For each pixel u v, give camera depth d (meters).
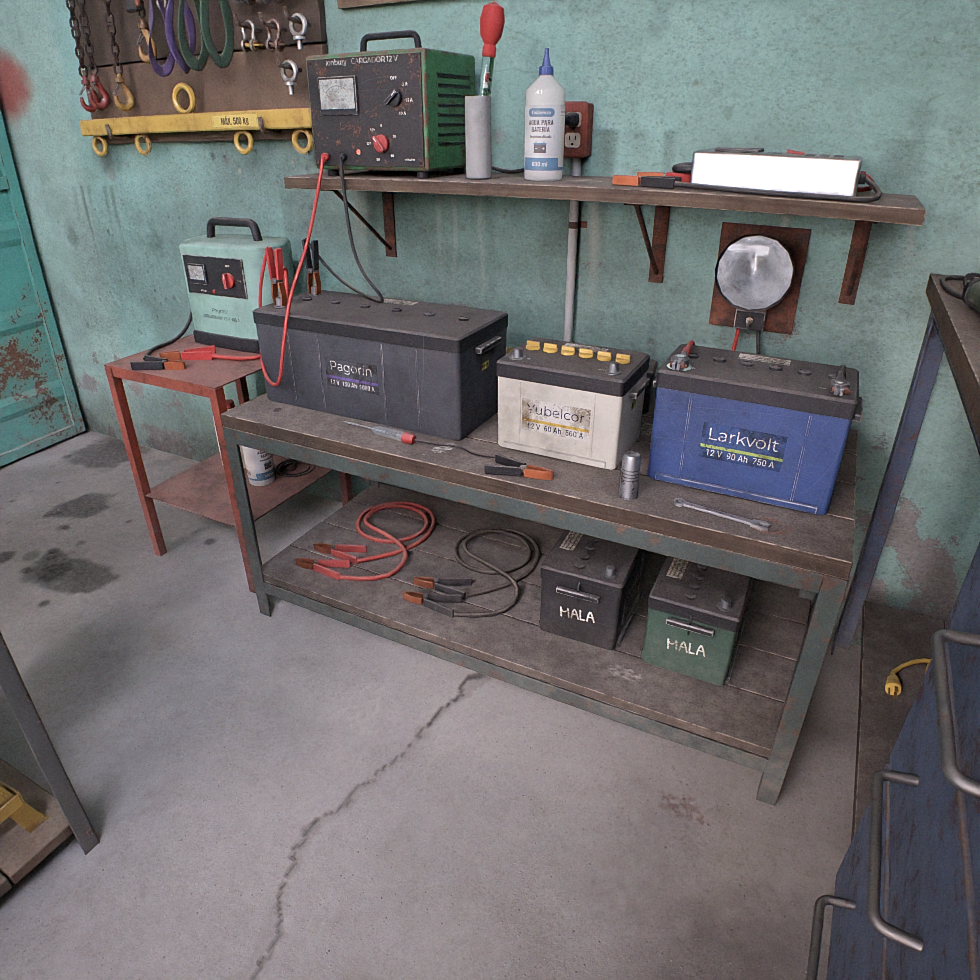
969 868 0.419
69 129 2.078
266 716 1.424
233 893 1.084
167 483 1.915
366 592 1.590
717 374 1.086
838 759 1.314
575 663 1.382
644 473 1.215
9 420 2.440
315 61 1.336
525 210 1.530
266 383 1.510
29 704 0.987
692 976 0.970
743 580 1.340
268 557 1.945
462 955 1.002
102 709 1.432
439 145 1.344
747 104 1.244
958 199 1.155
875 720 1.180
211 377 1.585
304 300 1.497
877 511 1.392
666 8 1.234
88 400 2.660
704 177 1.148
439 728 1.399
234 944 1.011
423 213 1.649
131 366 1.632
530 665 1.377
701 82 1.263
